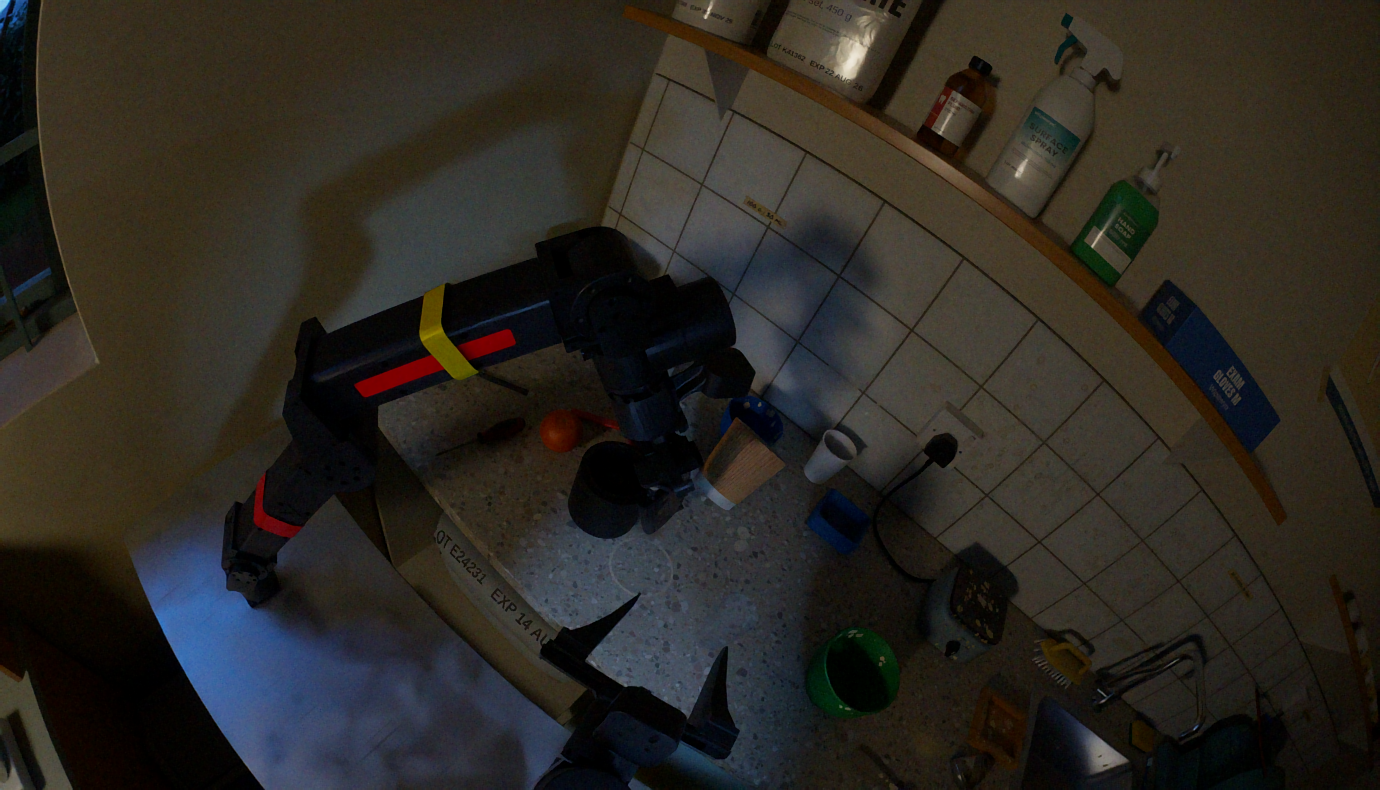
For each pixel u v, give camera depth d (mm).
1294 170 294
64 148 160
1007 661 734
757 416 901
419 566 1239
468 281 335
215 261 418
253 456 572
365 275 652
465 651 540
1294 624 415
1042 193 493
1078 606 754
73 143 168
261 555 393
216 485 512
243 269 462
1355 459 298
